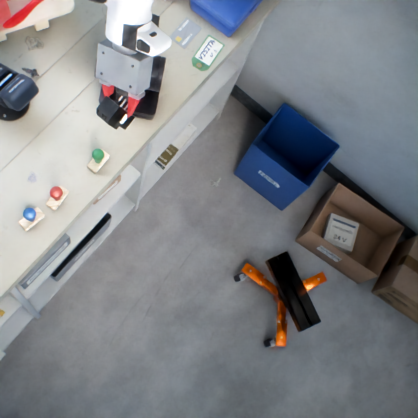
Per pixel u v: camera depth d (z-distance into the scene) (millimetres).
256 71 2477
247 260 2572
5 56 1647
